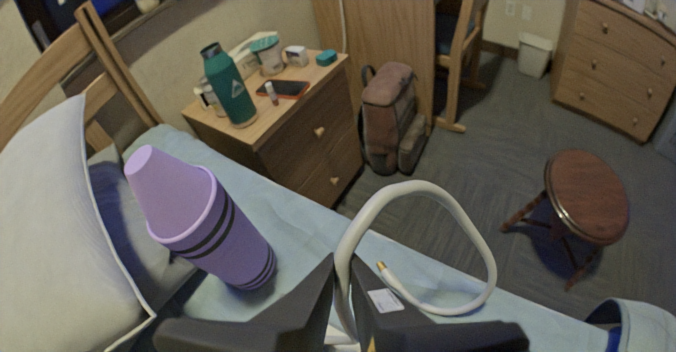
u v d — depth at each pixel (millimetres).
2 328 62
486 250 174
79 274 135
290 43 1069
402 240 989
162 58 652
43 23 334
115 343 133
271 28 953
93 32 376
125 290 156
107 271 156
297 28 1063
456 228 972
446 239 954
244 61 765
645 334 110
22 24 230
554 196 591
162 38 623
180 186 174
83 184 214
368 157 1141
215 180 206
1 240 103
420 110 1188
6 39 201
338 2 973
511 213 953
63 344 100
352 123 974
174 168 173
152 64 632
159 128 571
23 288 97
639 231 694
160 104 707
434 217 1021
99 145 519
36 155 185
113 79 487
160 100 702
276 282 293
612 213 499
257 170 748
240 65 758
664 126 771
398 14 880
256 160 686
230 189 392
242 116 608
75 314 116
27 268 108
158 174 160
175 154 483
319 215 337
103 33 399
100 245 172
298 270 297
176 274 269
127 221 293
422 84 1071
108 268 160
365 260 286
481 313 224
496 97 1388
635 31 592
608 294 618
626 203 497
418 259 280
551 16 1192
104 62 434
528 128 1202
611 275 655
